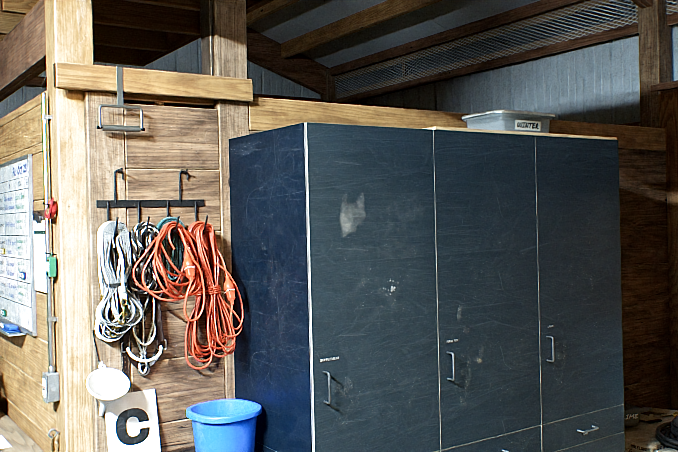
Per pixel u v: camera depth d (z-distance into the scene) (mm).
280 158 2752
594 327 3449
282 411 2786
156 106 2930
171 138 2963
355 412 2706
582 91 5519
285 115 3249
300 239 2651
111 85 2792
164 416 2939
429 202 2906
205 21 3117
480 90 6366
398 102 7268
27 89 6458
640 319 4632
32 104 3071
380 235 2774
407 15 6417
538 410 3237
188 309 2996
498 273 3110
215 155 3067
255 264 2930
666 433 3996
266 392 2883
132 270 2789
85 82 2740
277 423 2819
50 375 2807
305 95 8004
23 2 3554
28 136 3144
